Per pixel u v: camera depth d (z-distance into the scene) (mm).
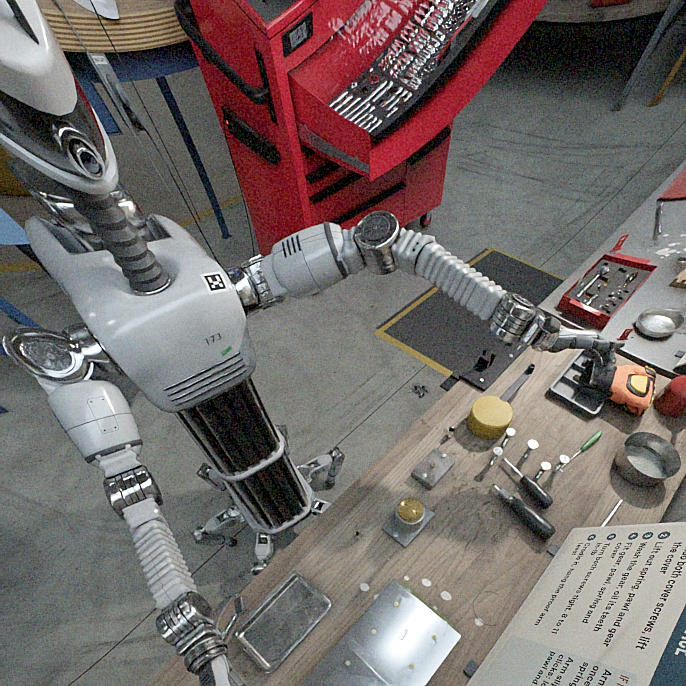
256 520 1405
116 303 629
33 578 1643
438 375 2191
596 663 475
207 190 2732
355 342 2336
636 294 1137
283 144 1819
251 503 1281
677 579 484
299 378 2196
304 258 709
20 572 1658
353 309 2492
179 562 627
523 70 4043
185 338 699
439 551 746
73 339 641
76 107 499
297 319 2452
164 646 1497
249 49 1723
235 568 1654
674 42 3743
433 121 1794
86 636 1518
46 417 2091
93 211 572
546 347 644
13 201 2986
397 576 724
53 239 688
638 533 602
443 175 2720
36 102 477
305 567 735
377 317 2448
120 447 684
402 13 2043
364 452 1940
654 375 884
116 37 1857
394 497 806
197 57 1958
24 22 465
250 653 641
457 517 781
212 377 806
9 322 2443
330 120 1657
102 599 1590
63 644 1508
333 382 2177
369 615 618
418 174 2517
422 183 2595
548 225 3015
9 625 1556
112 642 1504
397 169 2351
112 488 667
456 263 656
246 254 2868
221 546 1704
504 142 3645
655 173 3154
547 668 528
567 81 3867
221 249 2916
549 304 1117
